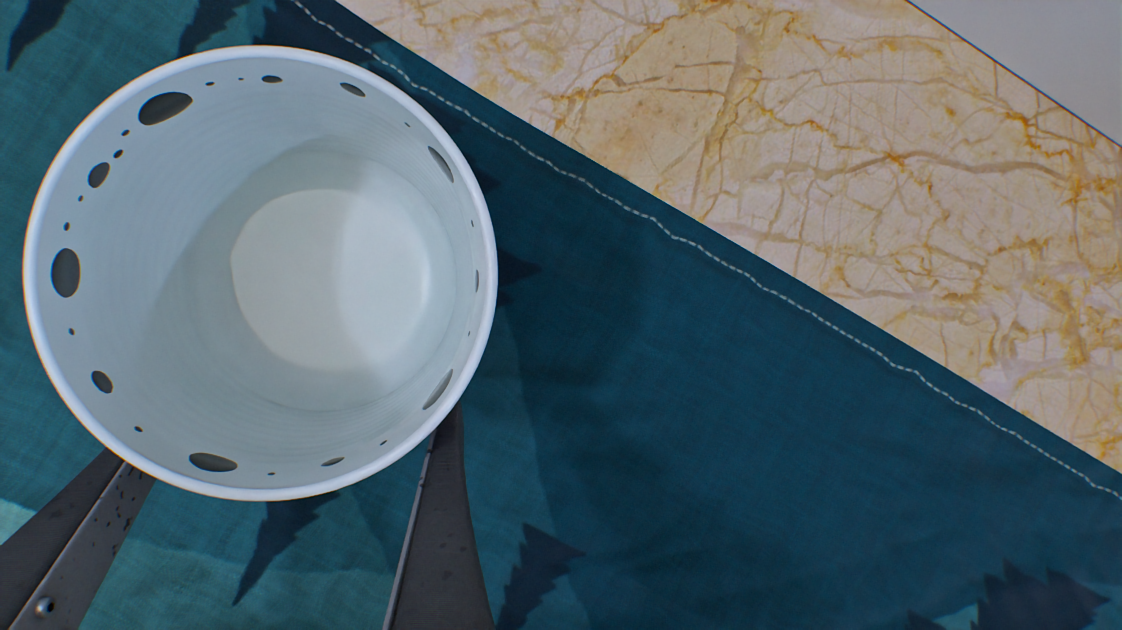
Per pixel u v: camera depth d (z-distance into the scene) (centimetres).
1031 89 26.6
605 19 24.6
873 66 25.8
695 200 25.0
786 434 25.3
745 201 25.2
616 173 24.6
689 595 24.8
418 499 15.7
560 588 24.3
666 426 24.8
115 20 22.6
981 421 26.2
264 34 23.1
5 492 22.2
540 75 24.3
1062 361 26.7
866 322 25.7
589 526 24.4
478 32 24.1
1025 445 26.4
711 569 24.9
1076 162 26.8
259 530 23.1
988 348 26.3
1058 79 25.5
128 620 22.6
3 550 14.7
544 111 24.3
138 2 22.7
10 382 22.2
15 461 22.2
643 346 24.7
